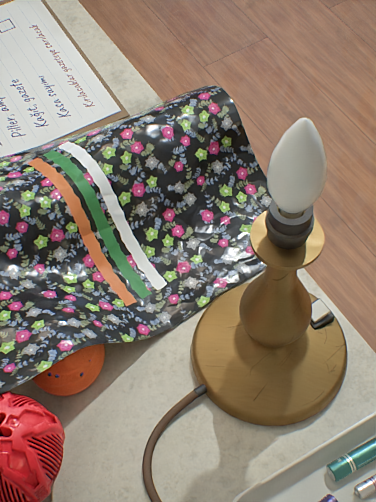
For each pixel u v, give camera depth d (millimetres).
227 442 639
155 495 610
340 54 1942
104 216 720
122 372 673
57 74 856
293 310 583
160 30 1995
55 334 626
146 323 688
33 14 907
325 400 643
